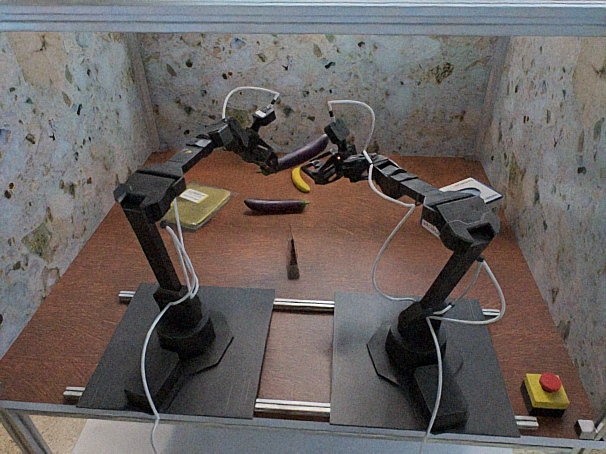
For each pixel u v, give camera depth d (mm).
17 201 1156
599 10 480
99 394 1010
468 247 760
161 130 1940
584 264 1057
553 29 494
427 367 992
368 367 1058
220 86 1806
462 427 930
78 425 1739
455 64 1687
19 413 1078
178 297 995
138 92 1816
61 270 1352
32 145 1204
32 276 1224
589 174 1050
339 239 1478
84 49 1427
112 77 1607
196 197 1628
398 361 1035
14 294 1158
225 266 1380
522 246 1415
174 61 1762
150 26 525
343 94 1786
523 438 957
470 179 1542
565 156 1166
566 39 1184
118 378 1042
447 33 505
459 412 908
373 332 1139
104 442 1445
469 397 994
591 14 483
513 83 1541
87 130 1462
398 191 937
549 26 493
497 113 1689
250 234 1504
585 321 1044
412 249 1434
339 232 1507
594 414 987
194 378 1039
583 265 1061
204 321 1066
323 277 1337
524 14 488
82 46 1416
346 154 1087
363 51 1685
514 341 1145
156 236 880
